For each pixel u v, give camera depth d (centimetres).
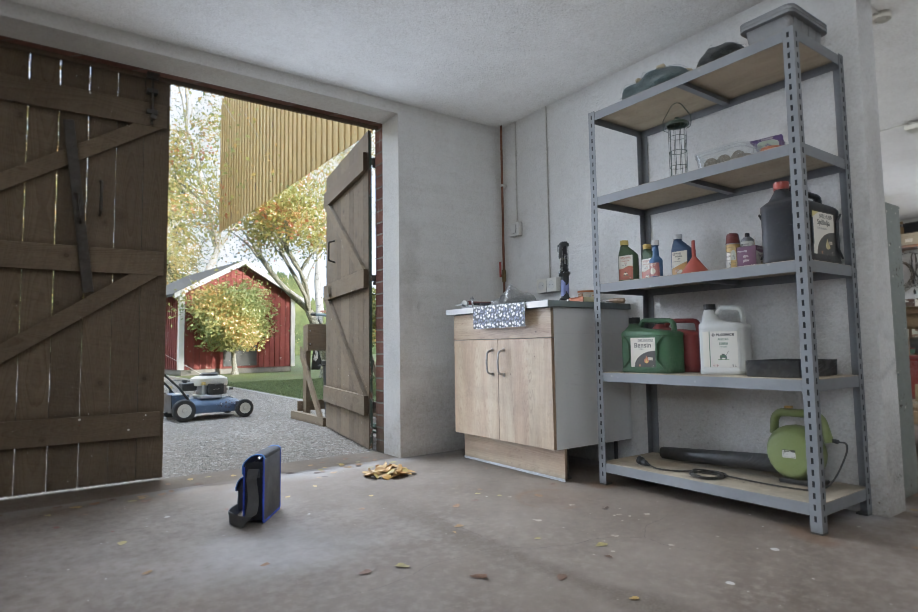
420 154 363.0
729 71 238.7
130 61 286.8
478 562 174.7
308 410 526.4
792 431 223.7
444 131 374.9
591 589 154.3
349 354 405.2
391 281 355.8
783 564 169.5
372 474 290.0
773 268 209.5
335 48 291.1
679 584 156.6
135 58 283.9
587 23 271.8
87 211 282.5
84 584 162.6
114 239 288.2
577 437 281.8
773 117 251.1
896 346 243.5
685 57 286.7
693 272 235.4
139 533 207.2
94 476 276.8
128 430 283.7
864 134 222.9
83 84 285.1
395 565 172.1
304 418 514.5
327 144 649.0
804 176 203.5
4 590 159.3
